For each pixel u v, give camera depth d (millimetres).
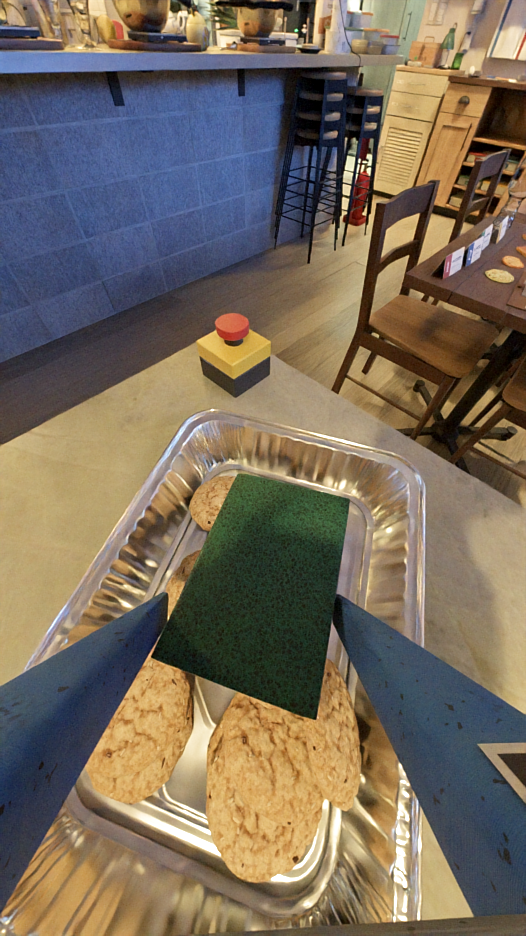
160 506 259
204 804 185
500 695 222
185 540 279
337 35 1677
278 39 1524
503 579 271
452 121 2691
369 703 202
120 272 1774
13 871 52
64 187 1390
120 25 1384
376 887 146
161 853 173
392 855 146
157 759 186
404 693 78
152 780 182
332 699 175
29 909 136
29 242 1406
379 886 145
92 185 1459
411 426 1438
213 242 2116
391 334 1084
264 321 1906
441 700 72
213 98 1628
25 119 1194
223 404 382
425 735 68
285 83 1869
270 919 161
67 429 349
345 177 3885
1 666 221
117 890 153
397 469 274
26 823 55
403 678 82
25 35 972
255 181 2091
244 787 155
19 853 54
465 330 1119
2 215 1294
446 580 268
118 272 1766
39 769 58
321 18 1893
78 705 71
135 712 187
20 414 1388
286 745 170
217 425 301
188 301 2007
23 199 1314
